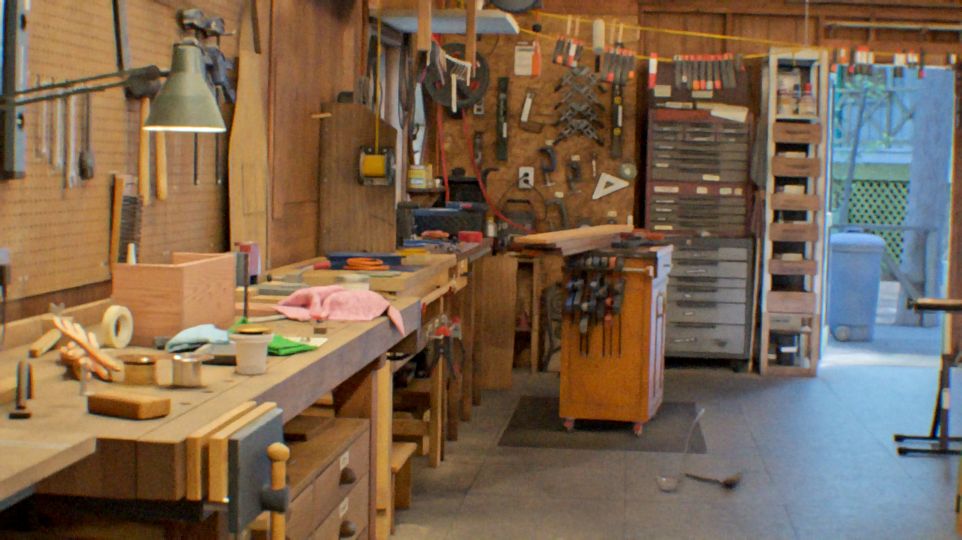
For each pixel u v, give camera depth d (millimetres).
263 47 4783
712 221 9224
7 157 2718
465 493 5599
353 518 3414
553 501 5493
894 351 10474
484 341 8318
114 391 2086
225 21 4238
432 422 6052
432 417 6051
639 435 6873
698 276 9100
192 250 3997
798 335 9604
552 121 9103
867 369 9451
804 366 9120
